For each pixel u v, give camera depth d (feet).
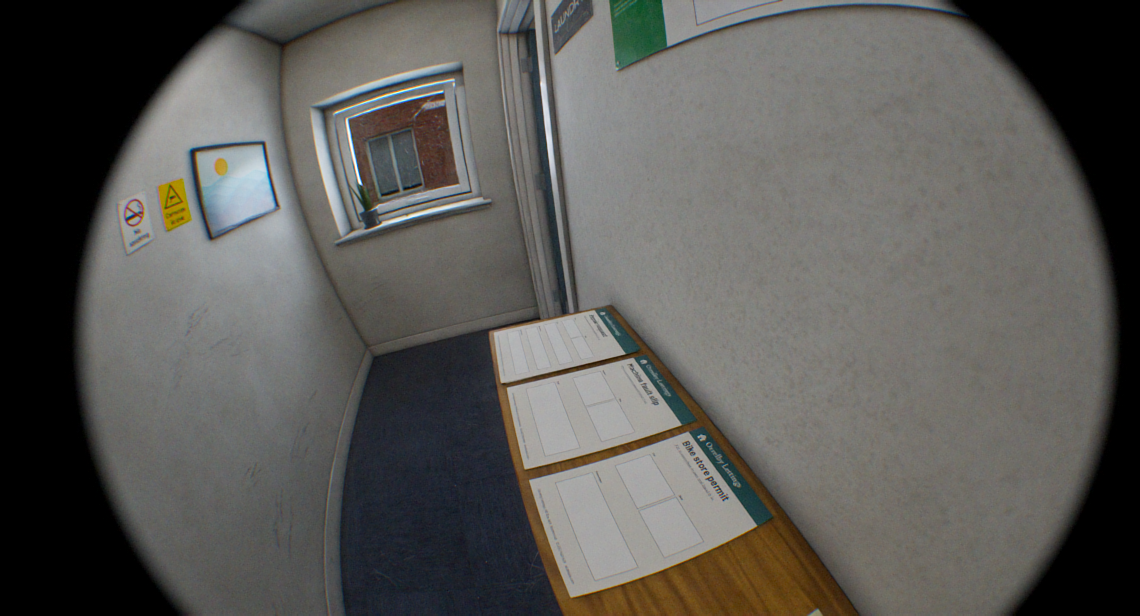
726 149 0.668
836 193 0.444
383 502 3.404
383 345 6.337
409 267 5.565
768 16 0.283
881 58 0.173
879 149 0.308
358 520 3.075
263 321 2.801
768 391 0.834
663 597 0.634
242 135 1.640
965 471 0.252
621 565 0.733
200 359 1.502
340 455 3.822
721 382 1.071
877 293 0.437
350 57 2.335
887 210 0.355
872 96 0.251
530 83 3.685
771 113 0.480
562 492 0.967
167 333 1.009
